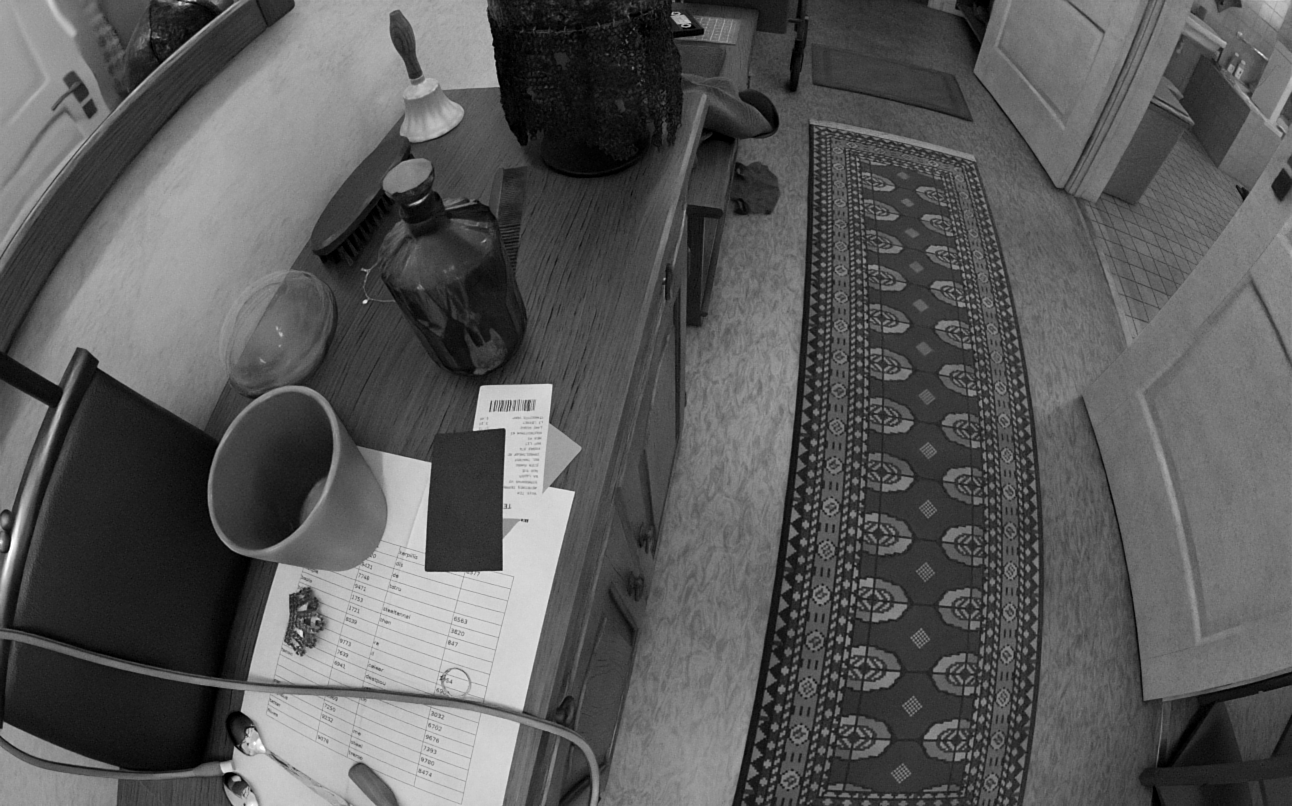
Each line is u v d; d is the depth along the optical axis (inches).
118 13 7.60
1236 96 67.17
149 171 11.61
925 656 41.95
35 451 7.07
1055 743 36.18
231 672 11.93
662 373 29.12
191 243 14.36
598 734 27.05
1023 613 42.65
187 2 10.00
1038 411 52.82
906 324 58.45
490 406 15.80
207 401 16.49
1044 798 33.65
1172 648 33.55
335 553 11.90
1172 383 37.64
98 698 7.32
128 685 8.34
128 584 9.04
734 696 41.96
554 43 14.31
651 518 37.01
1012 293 60.75
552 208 19.66
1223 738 28.74
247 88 14.65
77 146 8.24
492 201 19.90
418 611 13.03
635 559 31.79
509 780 11.00
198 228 14.51
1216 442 31.38
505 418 15.58
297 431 13.03
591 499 14.41
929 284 61.16
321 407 11.79
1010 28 71.93
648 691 42.49
